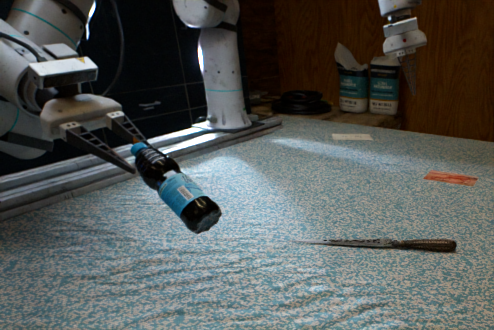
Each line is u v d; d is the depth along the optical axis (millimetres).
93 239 856
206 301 692
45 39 785
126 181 1150
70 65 658
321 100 3819
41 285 708
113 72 2023
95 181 1087
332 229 952
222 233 908
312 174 1280
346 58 3503
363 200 1115
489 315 697
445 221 1022
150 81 2215
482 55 3527
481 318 689
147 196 1066
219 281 745
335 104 4143
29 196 947
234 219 973
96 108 695
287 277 768
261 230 930
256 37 3773
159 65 2245
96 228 899
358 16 3708
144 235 882
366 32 3747
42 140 828
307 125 1858
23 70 652
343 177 1270
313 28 3883
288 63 4112
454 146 1663
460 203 1131
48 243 833
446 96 3768
